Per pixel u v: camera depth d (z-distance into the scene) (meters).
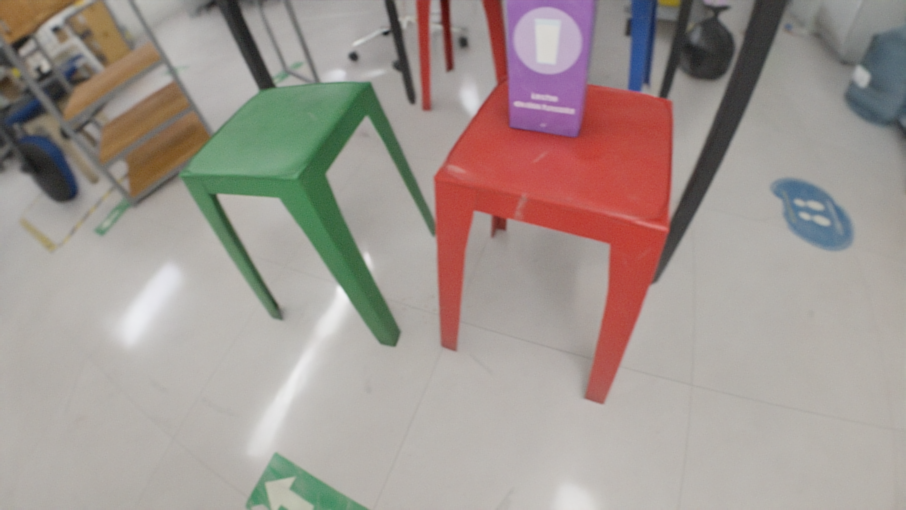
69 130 0.985
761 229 0.820
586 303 0.781
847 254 0.725
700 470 0.540
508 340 0.757
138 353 0.865
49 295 1.087
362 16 2.319
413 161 1.175
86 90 1.094
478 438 0.646
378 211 1.054
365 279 0.652
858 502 0.415
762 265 0.759
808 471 0.483
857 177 0.871
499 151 0.433
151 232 1.188
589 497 0.554
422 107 1.355
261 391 0.759
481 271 0.874
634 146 0.407
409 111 1.377
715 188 0.927
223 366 0.810
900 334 0.568
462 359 0.747
